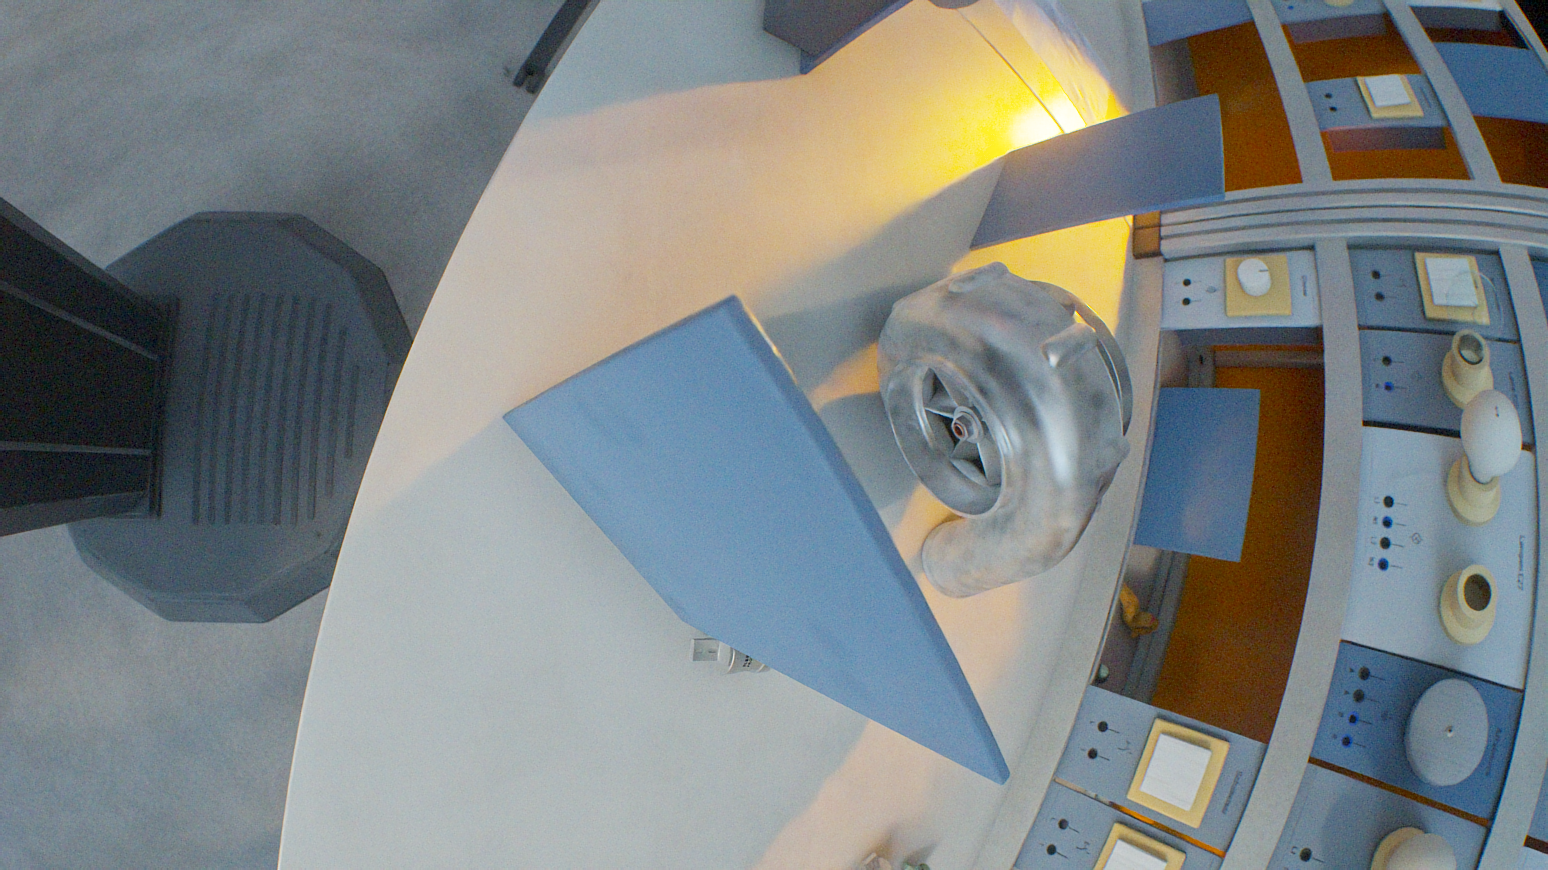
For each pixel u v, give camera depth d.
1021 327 0.231
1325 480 0.312
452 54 0.788
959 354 0.257
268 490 0.624
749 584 0.186
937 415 0.345
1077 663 0.514
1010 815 0.528
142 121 0.572
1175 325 0.475
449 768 0.292
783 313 0.328
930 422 0.345
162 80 0.562
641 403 0.138
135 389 0.472
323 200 0.769
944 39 0.349
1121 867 0.401
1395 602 0.242
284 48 0.652
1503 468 0.114
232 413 0.585
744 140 0.297
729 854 0.384
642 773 0.342
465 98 0.823
